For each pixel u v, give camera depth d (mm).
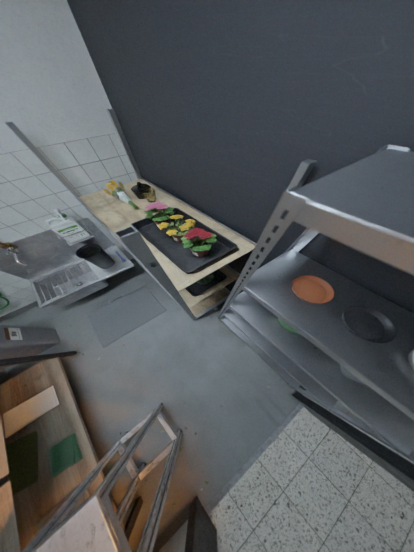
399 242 173
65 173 1110
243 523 1005
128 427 1280
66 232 1299
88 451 1067
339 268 619
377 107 313
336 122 364
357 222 188
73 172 1130
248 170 609
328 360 774
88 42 747
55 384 1294
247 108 471
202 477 1119
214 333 1698
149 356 1582
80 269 1655
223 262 775
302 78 356
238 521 1010
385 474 1108
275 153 501
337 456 1162
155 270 395
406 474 584
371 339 464
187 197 1079
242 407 1336
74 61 792
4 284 1497
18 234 1242
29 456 1058
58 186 1145
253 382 1436
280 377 1454
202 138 659
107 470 1148
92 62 822
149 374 1492
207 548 862
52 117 889
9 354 1331
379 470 1119
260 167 567
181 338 1676
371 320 497
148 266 363
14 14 637
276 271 621
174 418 1306
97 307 1909
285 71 367
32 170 1009
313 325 495
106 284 1739
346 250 551
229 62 427
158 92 659
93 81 870
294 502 1048
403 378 410
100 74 845
